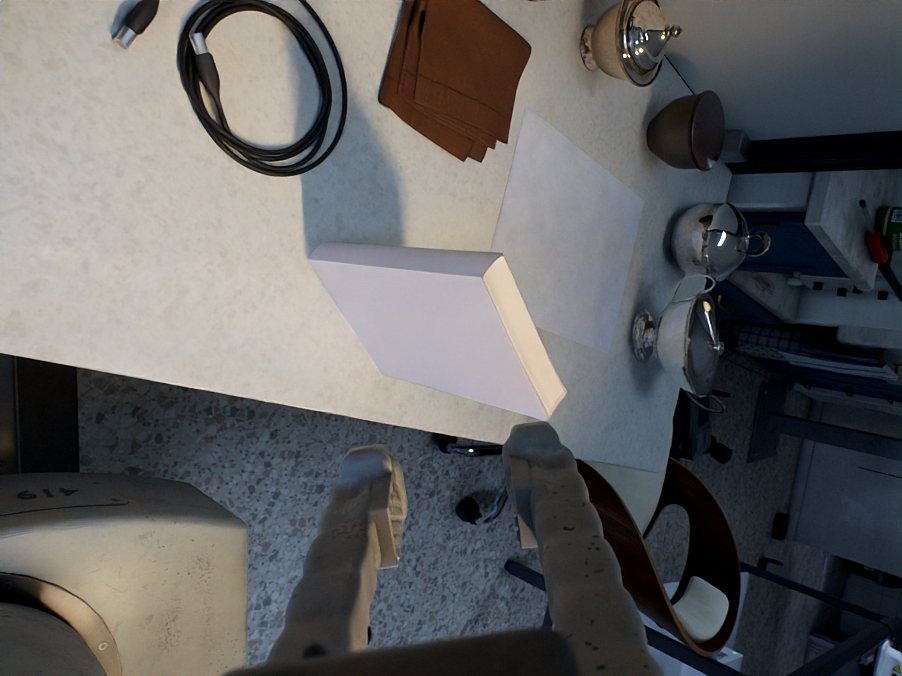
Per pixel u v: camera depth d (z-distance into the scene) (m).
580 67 0.727
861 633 2.309
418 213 0.583
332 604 0.131
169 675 0.426
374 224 0.549
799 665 5.166
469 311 0.412
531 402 0.446
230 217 0.457
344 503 0.180
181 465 1.230
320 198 0.507
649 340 0.899
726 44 0.800
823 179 1.059
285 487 1.407
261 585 1.398
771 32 0.756
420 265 0.418
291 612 0.131
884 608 5.809
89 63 0.381
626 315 0.881
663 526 2.879
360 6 0.509
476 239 0.643
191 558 0.425
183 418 1.220
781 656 4.712
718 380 3.100
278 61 0.466
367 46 0.519
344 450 1.511
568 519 0.152
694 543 1.646
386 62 0.534
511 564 2.025
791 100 0.881
